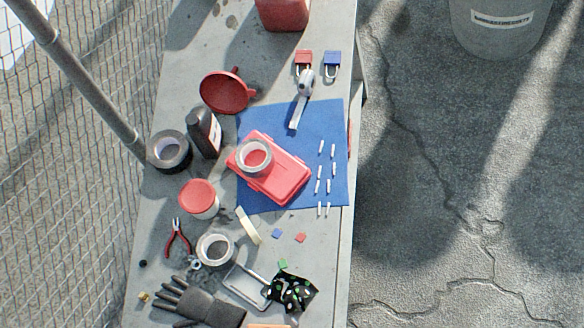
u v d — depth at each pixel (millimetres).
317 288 2486
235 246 2494
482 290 3404
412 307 3383
